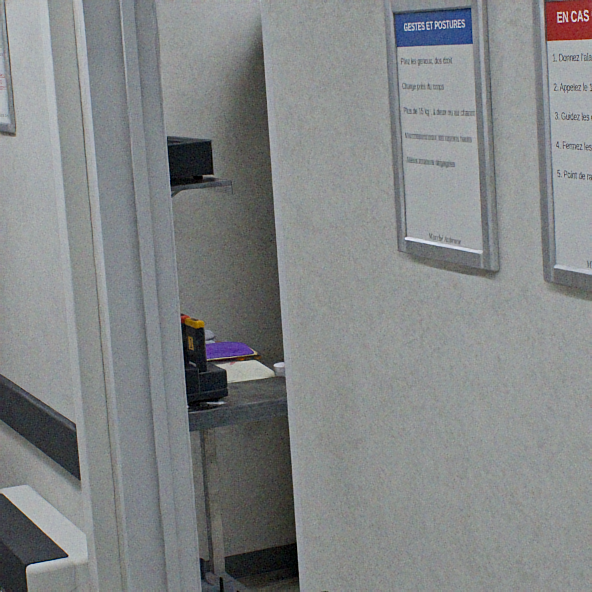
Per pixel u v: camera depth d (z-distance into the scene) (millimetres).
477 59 1891
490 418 1989
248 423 5304
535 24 1770
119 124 3369
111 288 3402
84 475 3525
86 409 3478
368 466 2327
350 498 2397
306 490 2546
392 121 2104
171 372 3478
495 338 1955
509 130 1868
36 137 3758
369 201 2220
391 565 2297
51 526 3842
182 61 5072
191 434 5227
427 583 2200
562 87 1747
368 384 2294
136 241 3413
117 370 3428
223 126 5152
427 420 2142
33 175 3824
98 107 3347
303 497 2561
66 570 3570
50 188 3701
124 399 3442
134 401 3451
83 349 3460
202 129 5125
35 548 3684
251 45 5160
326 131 2319
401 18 2060
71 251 3425
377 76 2153
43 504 4032
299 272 2468
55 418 3816
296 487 2582
